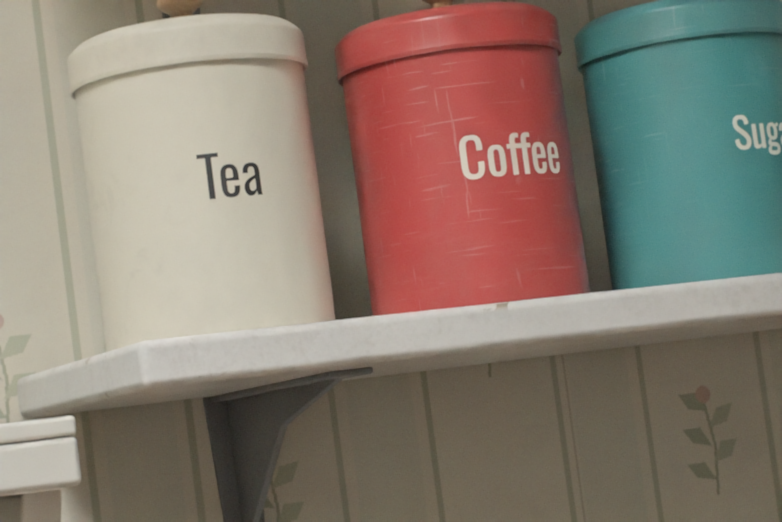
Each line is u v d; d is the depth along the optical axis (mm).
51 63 1140
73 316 1128
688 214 1111
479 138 1055
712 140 1111
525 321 1007
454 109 1055
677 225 1112
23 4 1138
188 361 939
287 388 1079
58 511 934
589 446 1240
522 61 1068
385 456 1189
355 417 1185
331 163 1197
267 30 1016
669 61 1116
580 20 1271
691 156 1111
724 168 1110
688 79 1114
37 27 1139
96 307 1134
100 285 1028
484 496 1210
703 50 1114
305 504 1167
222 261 994
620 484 1245
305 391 1058
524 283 1052
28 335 1118
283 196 1011
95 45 1012
